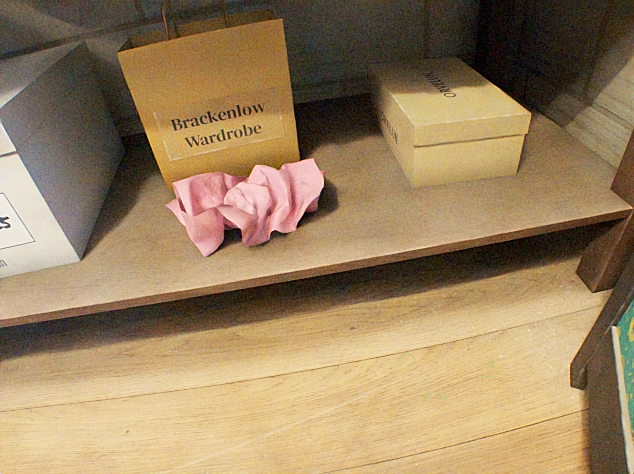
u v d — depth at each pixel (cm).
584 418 53.1
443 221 59.4
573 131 87.4
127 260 60.8
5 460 57.3
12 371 70.6
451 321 69.6
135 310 79.9
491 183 65.4
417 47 98.1
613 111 74.0
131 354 71.6
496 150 63.1
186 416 61.4
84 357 71.9
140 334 75.0
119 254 62.1
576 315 66.8
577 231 82.7
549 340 63.9
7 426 61.9
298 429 58.2
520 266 77.2
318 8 89.5
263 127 69.7
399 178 69.3
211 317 76.6
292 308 76.2
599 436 42.1
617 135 74.3
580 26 77.7
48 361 71.8
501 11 85.0
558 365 60.2
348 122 88.3
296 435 57.5
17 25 81.2
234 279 55.1
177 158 69.9
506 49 91.0
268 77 64.3
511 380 59.6
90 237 66.6
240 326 74.2
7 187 51.6
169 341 73.1
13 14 79.8
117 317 78.9
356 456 54.1
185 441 58.2
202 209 63.0
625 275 45.0
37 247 58.7
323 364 66.3
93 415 62.5
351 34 94.3
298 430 58.1
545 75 93.3
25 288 58.4
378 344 68.0
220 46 59.6
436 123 59.0
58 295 56.4
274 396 62.8
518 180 65.3
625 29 67.1
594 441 43.1
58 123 61.2
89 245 64.9
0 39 82.4
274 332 72.4
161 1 83.5
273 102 67.2
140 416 61.9
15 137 48.4
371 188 67.9
